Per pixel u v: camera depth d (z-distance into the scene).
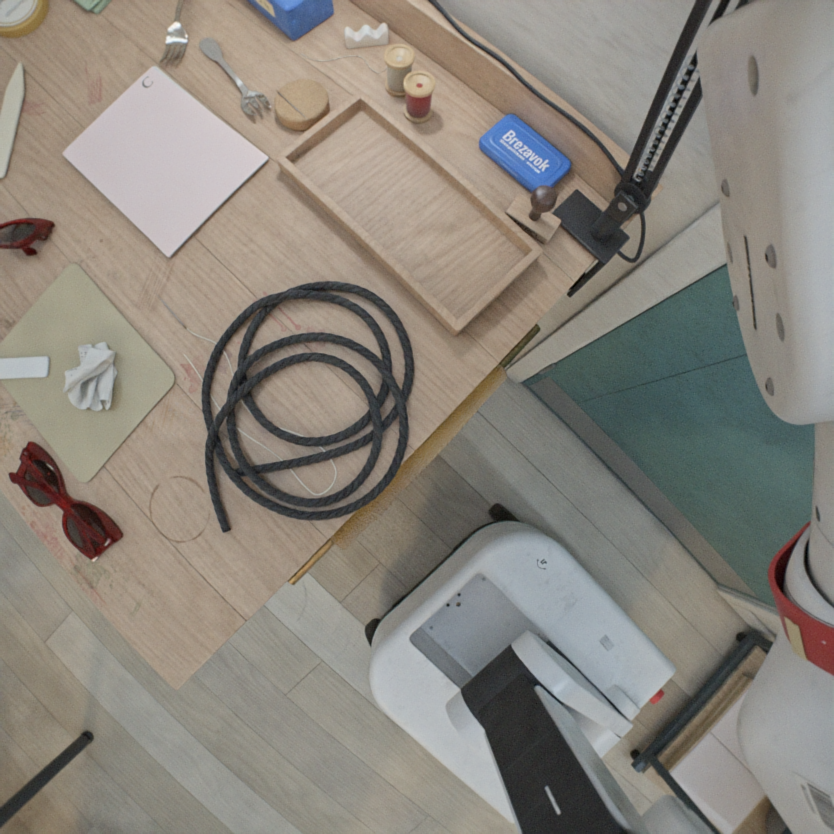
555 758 0.478
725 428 0.661
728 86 0.090
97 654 1.250
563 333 0.830
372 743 1.234
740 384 0.557
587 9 0.328
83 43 0.468
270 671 1.250
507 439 1.295
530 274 0.447
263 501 0.421
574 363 0.936
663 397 0.751
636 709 0.856
